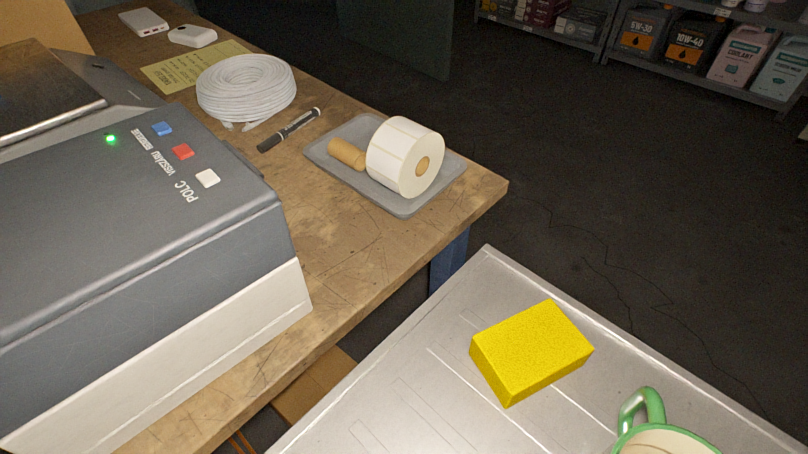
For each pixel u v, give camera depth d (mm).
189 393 383
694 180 1872
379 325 1390
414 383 372
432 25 2318
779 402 1202
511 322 374
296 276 400
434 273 747
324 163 590
